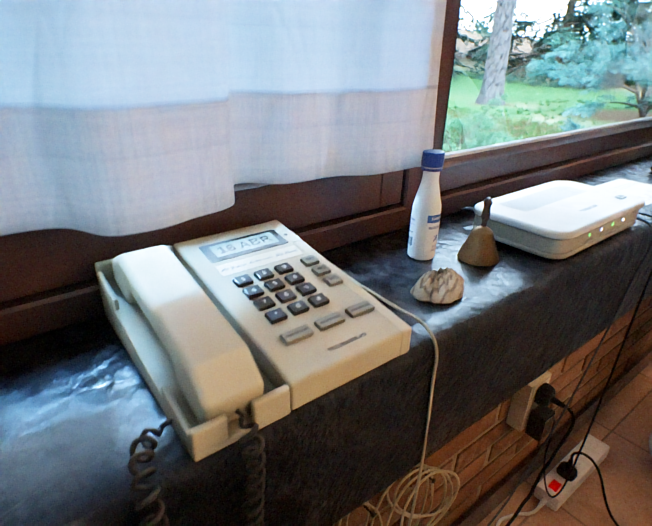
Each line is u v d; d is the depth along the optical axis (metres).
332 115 0.449
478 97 10.890
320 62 0.418
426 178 0.496
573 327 0.586
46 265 0.373
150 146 0.307
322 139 0.452
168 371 0.313
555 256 0.528
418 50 0.455
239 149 0.429
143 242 0.417
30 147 0.303
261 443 0.268
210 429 0.262
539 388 0.871
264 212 0.486
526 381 0.551
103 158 0.294
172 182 0.327
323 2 0.399
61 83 0.277
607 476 1.149
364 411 0.354
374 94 0.447
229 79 0.398
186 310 0.310
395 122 0.472
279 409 0.293
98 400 0.313
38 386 0.325
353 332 0.342
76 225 0.325
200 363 0.271
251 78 0.403
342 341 0.333
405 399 0.387
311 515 0.361
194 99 0.323
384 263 0.522
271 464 0.308
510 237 0.562
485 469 0.961
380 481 0.413
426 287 0.442
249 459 0.292
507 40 10.126
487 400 0.500
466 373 0.439
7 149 0.299
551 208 0.588
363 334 0.342
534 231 0.531
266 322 0.341
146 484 0.255
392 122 0.470
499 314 0.438
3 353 0.359
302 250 0.436
